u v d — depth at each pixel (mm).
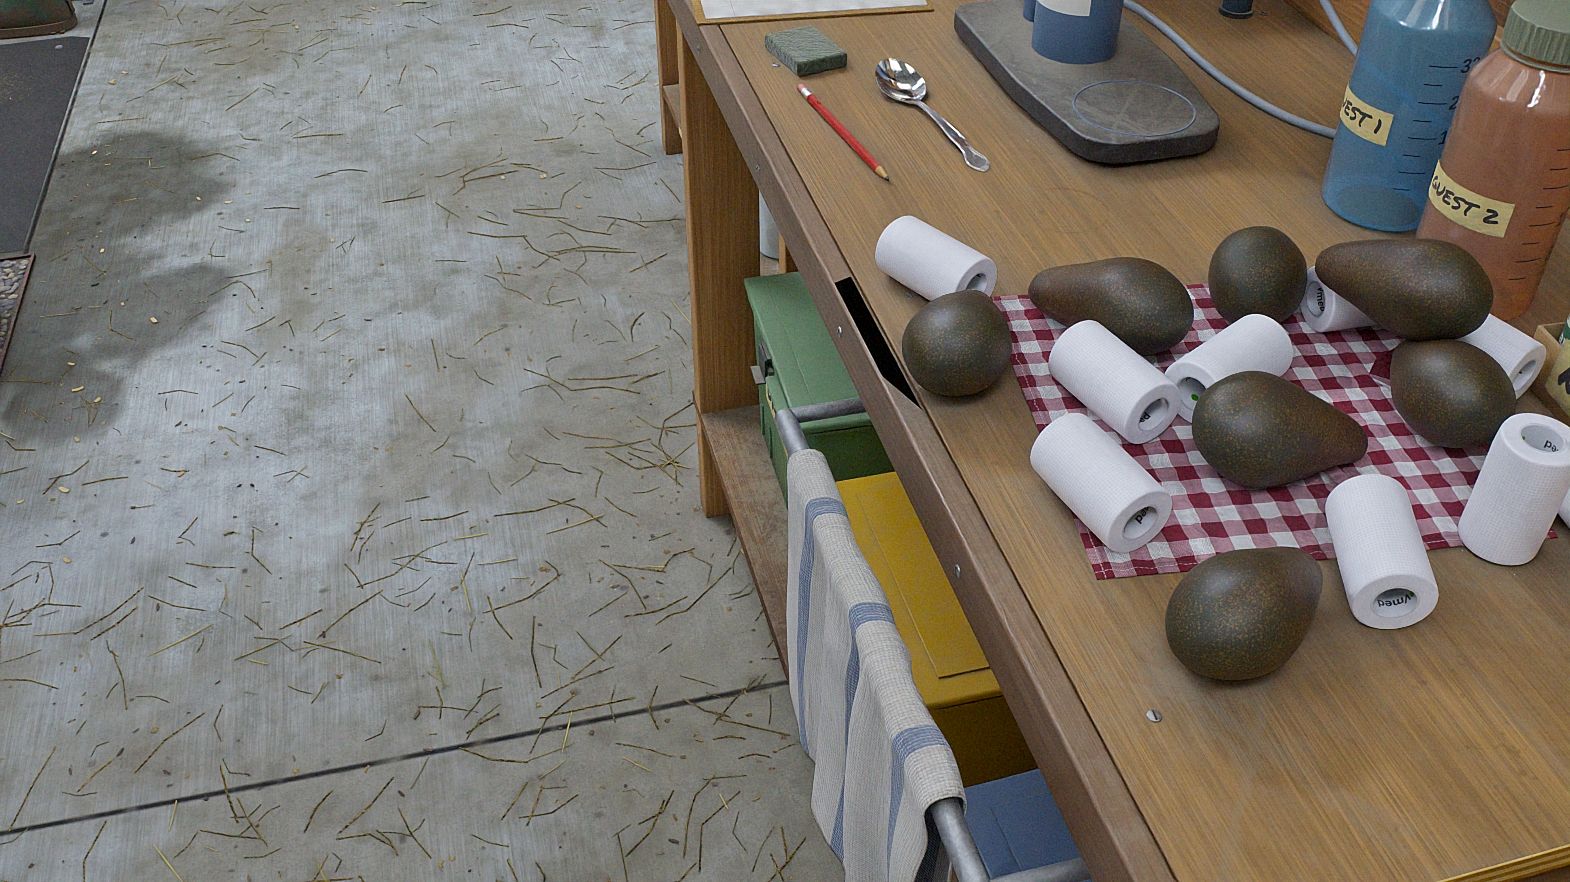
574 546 2036
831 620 900
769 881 1608
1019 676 722
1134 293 866
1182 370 845
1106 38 1188
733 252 1800
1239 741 674
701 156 1702
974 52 1254
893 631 838
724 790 1707
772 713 1799
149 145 2987
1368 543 722
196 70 3274
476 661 1866
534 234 2697
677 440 2220
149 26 3477
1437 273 818
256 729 1776
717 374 1917
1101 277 883
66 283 2573
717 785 1713
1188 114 1125
